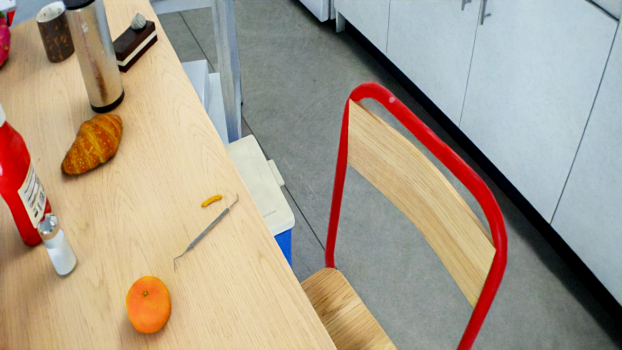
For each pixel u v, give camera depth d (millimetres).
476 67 1637
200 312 632
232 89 1551
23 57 1059
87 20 787
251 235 713
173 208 748
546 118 1409
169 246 701
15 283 653
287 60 2352
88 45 812
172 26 2602
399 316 1474
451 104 1826
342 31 2516
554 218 1491
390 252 1629
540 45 1347
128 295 597
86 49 816
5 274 663
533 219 1674
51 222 617
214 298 646
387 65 2268
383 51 2143
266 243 704
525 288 1516
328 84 2223
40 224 612
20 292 644
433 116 2062
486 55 1573
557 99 1347
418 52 1915
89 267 676
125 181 786
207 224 727
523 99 1477
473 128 1749
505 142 1613
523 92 1469
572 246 1445
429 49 1846
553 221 1498
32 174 677
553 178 1450
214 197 753
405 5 1895
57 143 852
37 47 1084
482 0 1509
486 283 656
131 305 587
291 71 2293
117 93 901
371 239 1666
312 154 1934
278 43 2452
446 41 1740
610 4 1098
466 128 1786
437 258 1608
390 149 793
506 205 1747
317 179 1848
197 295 649
